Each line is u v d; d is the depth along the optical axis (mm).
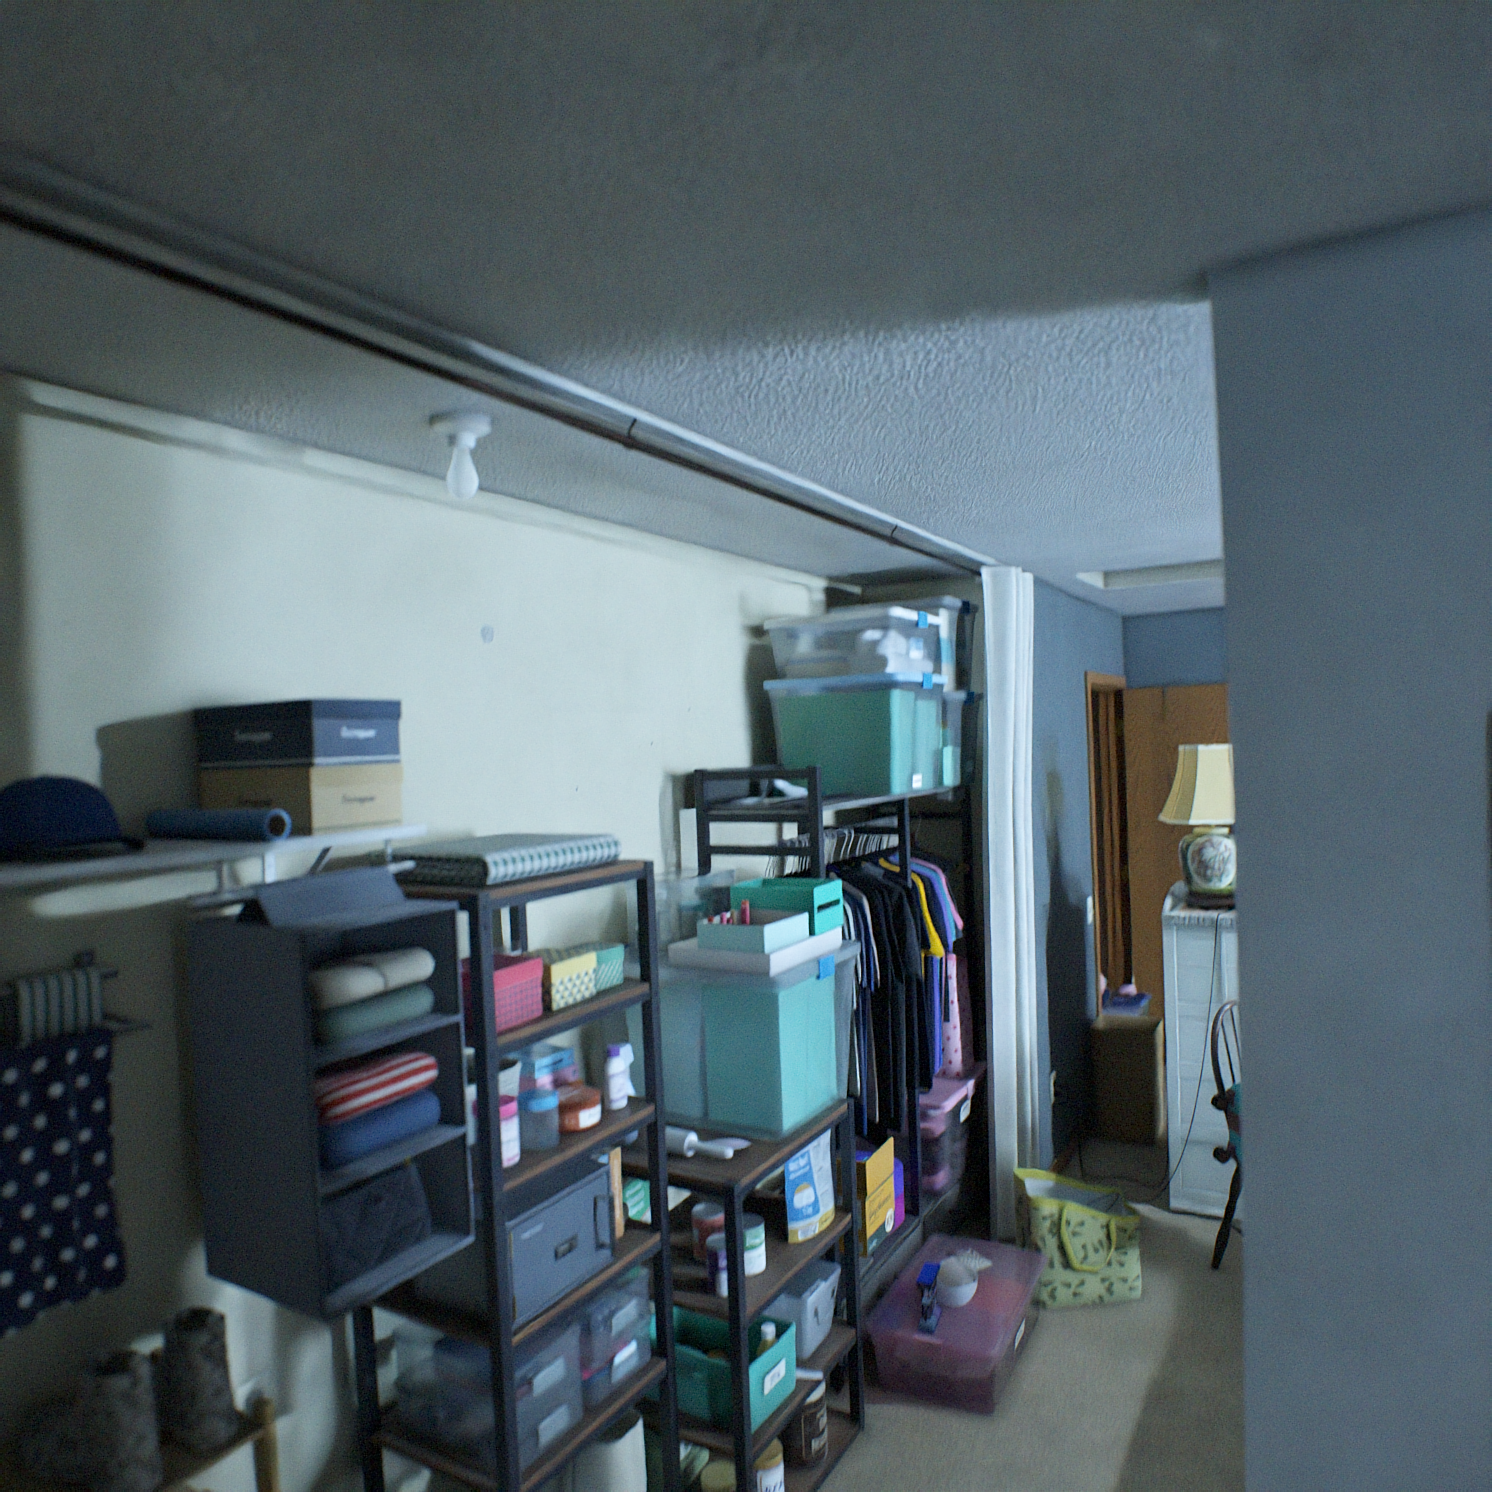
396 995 1690
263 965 1554
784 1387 2405
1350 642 1329
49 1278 1424
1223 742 5377
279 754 1697
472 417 1893
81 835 1387
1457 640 1269
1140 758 5586
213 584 1864
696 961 2521
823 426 2068
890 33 905
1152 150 1105
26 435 1596
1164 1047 5556
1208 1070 3815
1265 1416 1398
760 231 1261
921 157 1108
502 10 855
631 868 2188
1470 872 1268
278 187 1109
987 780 3677
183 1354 1471
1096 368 1786
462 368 1672
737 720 3421
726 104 1001
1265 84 990
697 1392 2351
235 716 1743
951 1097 3547
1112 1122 4589
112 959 1689
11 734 1568
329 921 1600
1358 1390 1339
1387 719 1310
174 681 1796
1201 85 991
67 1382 1594
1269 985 1387
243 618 1914
